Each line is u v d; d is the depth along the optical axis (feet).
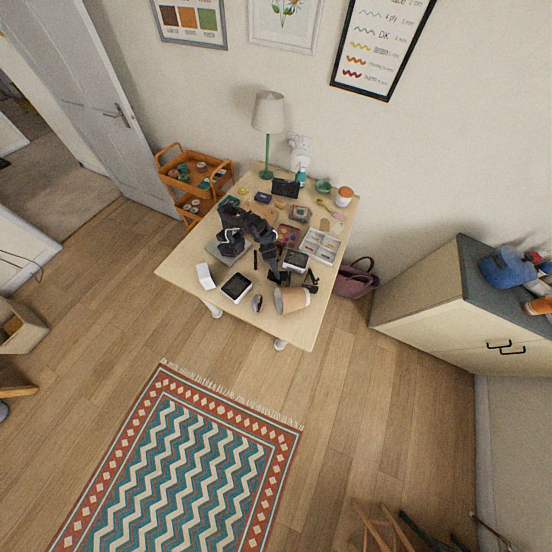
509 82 1.613
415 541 2.969
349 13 1.706
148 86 3.392
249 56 2.430
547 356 2.646
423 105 2.102
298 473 3.431
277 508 3.123
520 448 3.108
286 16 1.929
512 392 3.649
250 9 1.972
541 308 2.203
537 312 2.261
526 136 1.847
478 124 1.987
